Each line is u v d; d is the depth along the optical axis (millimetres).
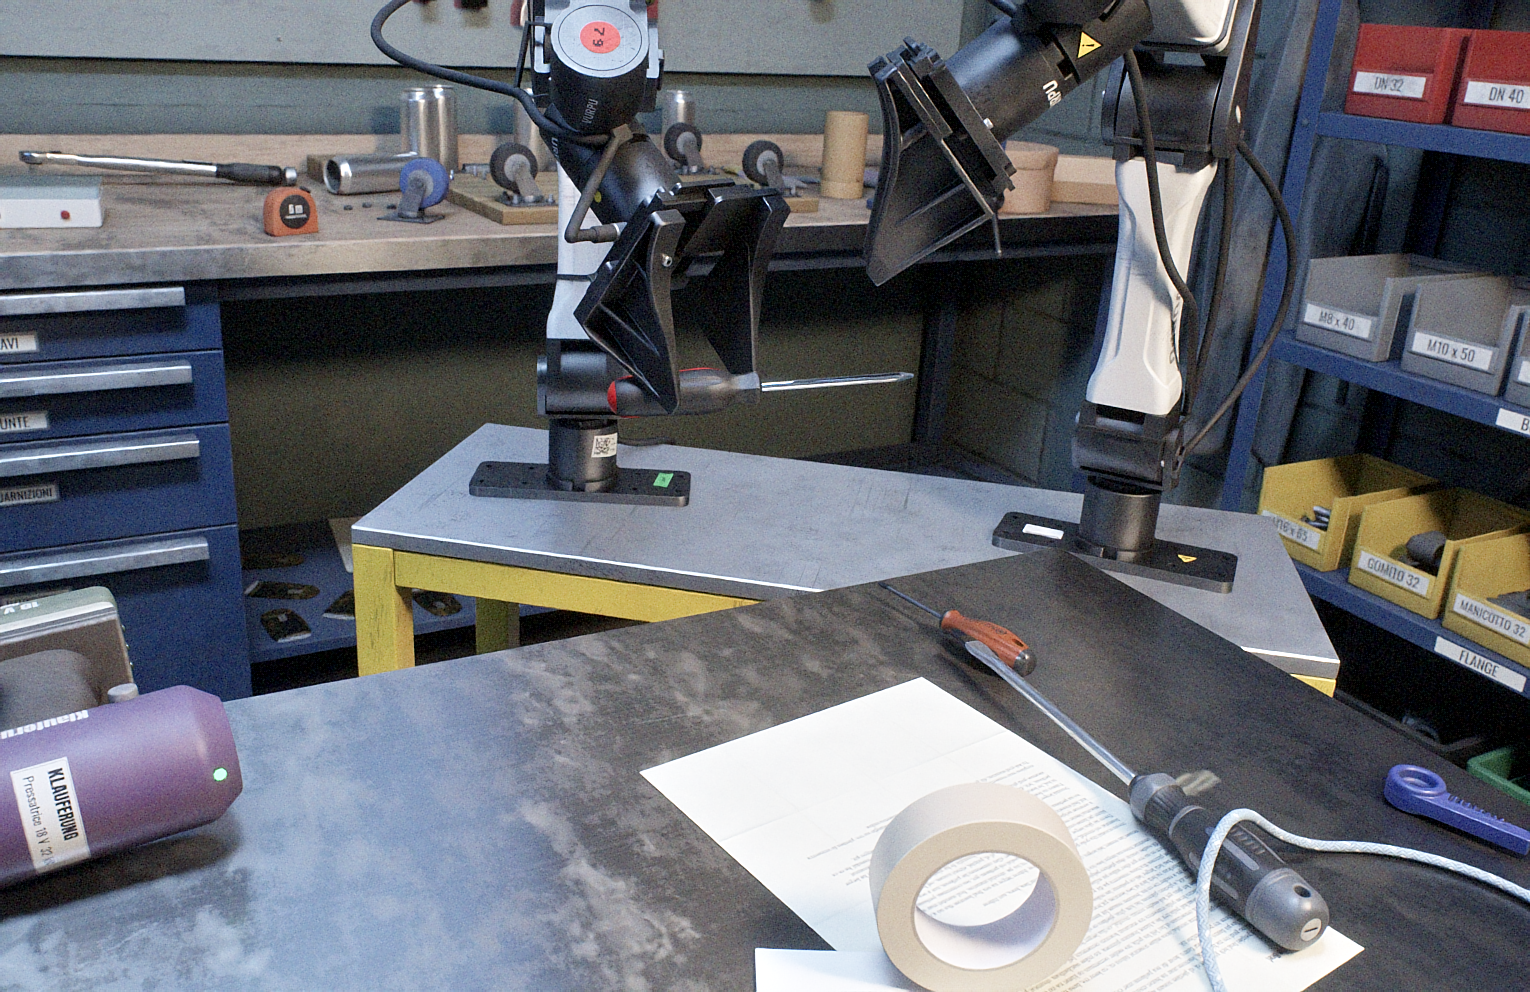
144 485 1891
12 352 1752
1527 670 1770
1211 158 958
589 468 1184
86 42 2232
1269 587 1090
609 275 780
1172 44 914
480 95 2606
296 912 596
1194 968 590
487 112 2625
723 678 819
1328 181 2267
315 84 2457
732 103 2867
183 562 1955
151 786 592
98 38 2238
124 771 588
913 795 707
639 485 1210
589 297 796
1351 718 812
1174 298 1003
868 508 1213
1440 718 2084
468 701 777
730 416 3139
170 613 1971
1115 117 962
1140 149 990
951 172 746
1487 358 1779
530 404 2884
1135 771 742
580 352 1139
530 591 1098
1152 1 832
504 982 561
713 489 1238
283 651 2173
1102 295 2726
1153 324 1007
